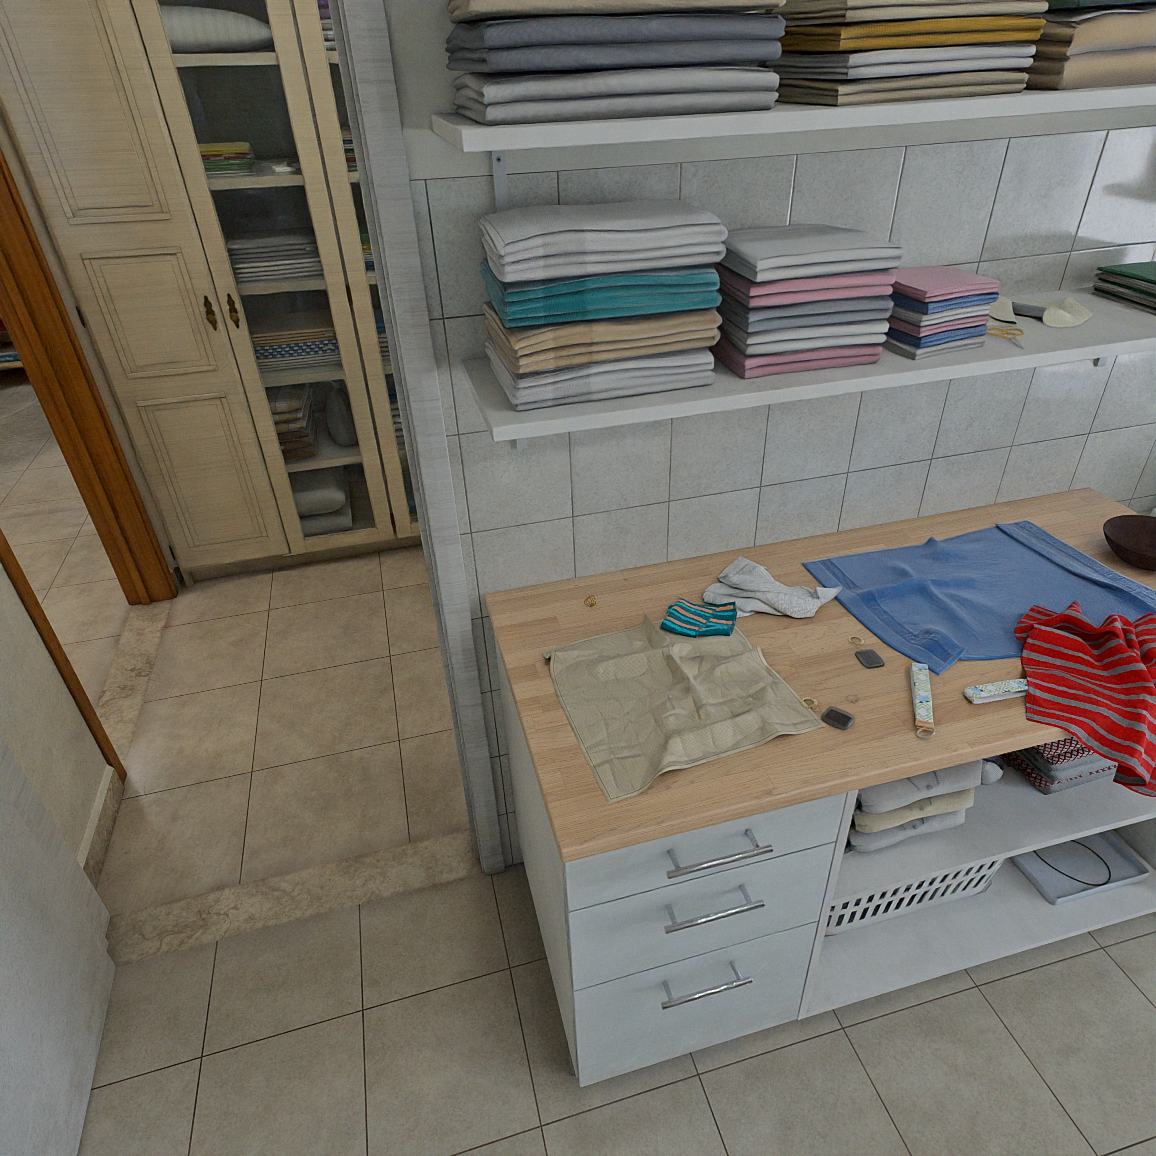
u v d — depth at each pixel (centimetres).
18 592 193.2
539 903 168.5
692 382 117.1
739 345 120.9
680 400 113.8
